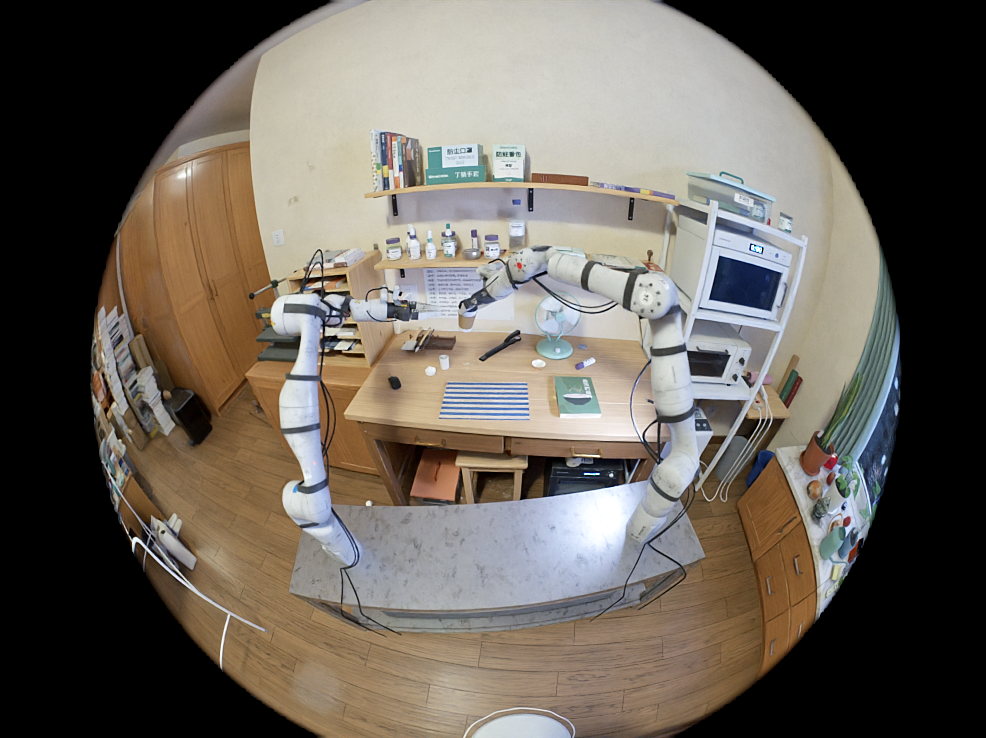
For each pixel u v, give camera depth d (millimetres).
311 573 688
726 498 1461
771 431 1441
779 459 1038
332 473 1719
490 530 854
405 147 922
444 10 630
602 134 962
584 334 1503
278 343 1533
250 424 2019
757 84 535
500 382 1215
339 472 1730
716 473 1614
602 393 1156
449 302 1483
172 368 1828
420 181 1114
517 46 761
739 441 1559
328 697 635
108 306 1117
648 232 1172
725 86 650
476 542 821
